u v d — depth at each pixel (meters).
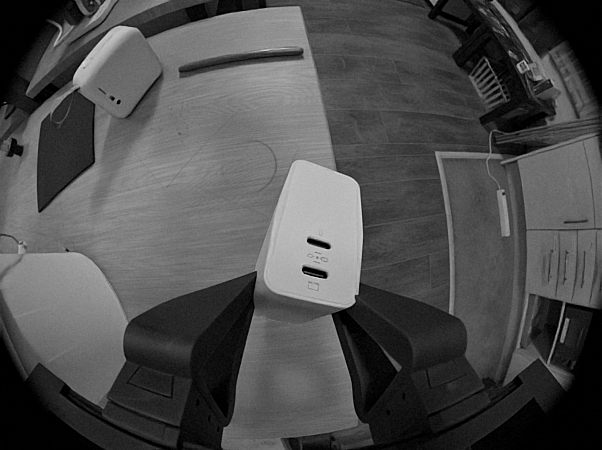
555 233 0.635
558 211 0.608
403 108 0.996
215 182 0.189
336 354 0.189
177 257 0.184
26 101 0.143
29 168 0.166
